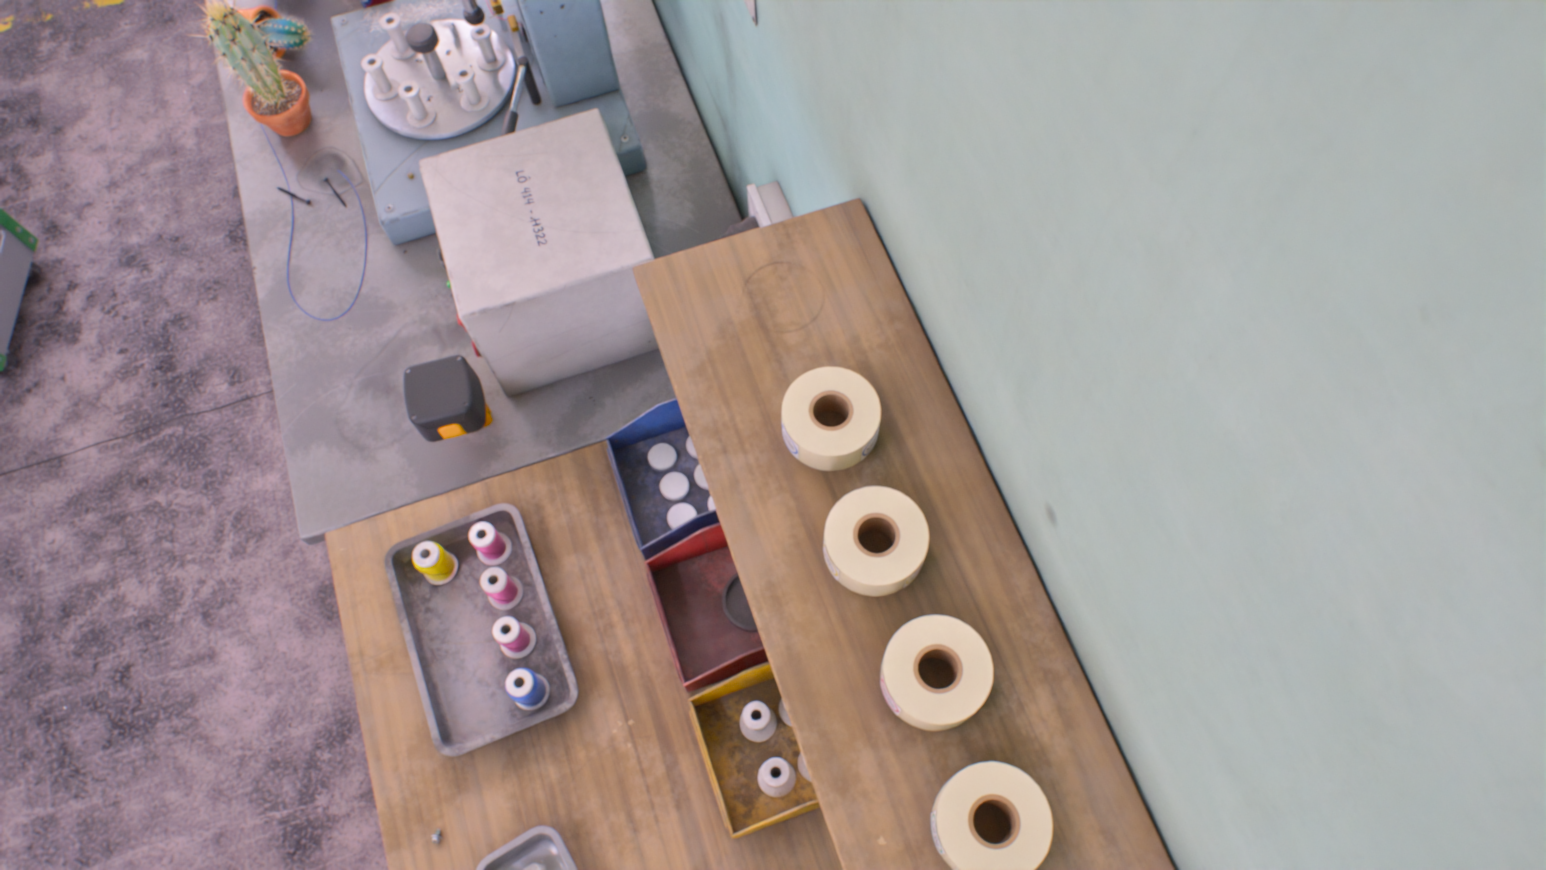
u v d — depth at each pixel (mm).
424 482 1346
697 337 803
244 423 2279
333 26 1587
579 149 1291
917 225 740
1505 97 255
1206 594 494
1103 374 526
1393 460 337
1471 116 266
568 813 1133
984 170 589
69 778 1987
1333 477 370
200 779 1981
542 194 1265
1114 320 495
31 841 1944
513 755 1159
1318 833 463
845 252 831
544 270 1221
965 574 724
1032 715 685
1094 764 672
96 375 2335
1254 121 349
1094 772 670
